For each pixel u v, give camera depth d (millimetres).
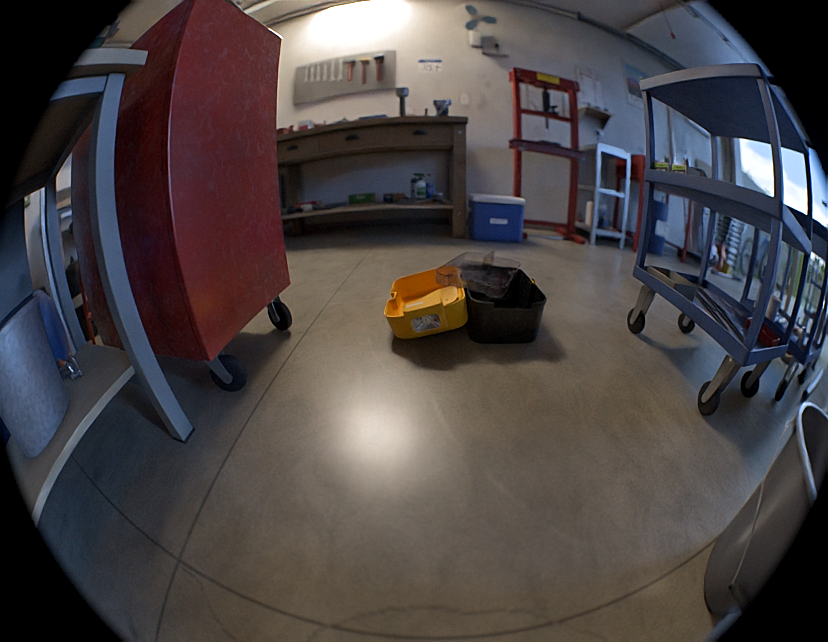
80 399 217
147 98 204
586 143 2050
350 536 324
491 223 1885
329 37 1612
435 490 401
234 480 379
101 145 144
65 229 549
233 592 196
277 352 748
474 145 2202
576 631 151
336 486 402
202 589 177
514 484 399
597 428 480
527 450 459
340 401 586
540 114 1756
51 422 119
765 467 194
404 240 1964
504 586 246
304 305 1026
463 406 571
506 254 1633
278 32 1489
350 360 719
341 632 184
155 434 421
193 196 378
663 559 194
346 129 1650
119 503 228
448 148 2058
